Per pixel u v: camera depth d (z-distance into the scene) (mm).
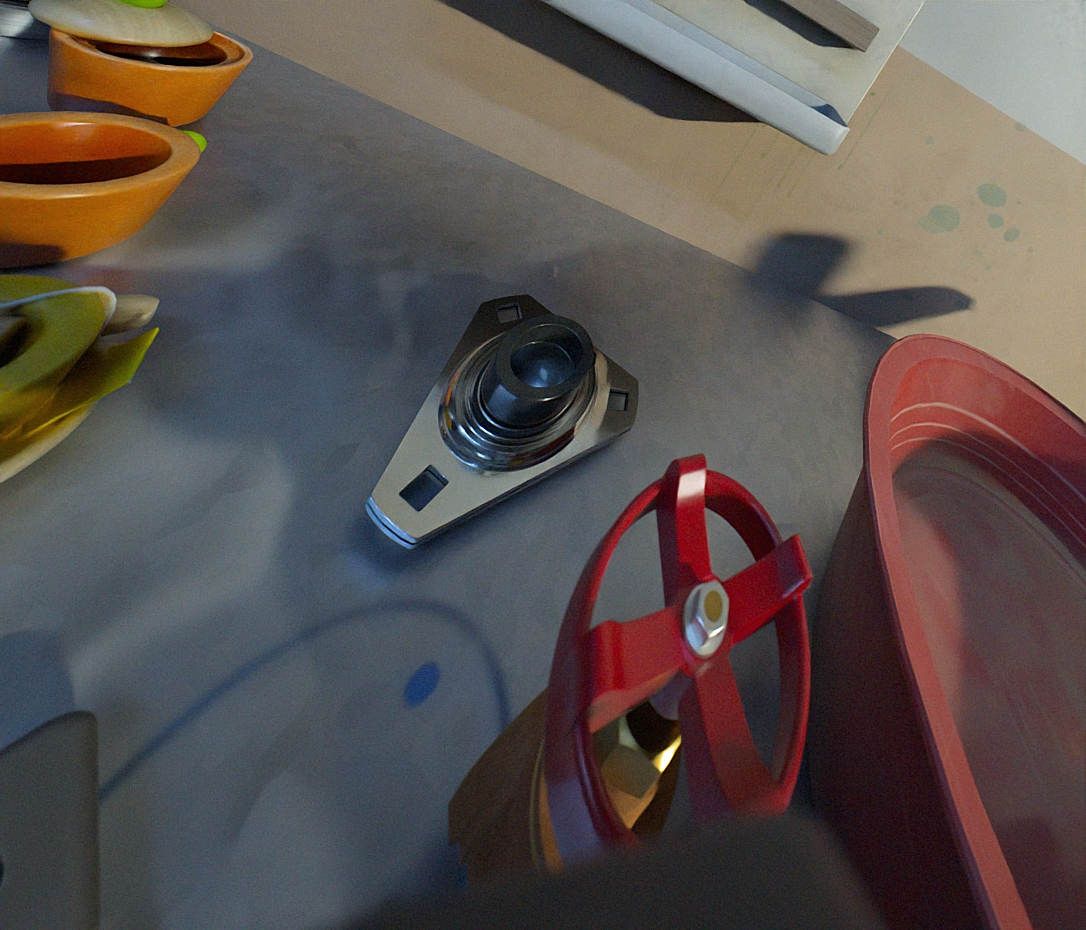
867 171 398
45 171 161
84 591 106
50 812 80
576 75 348
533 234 287
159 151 175
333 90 305
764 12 342
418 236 240
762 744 144
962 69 390
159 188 164
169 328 155
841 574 166
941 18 378
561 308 249
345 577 128
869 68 362
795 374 304
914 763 107
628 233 342
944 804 89
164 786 93
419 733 113
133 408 135
